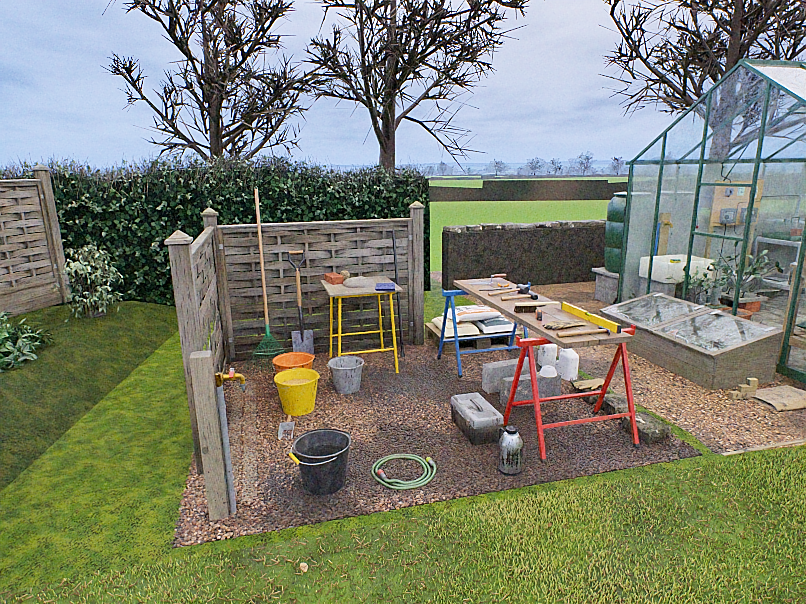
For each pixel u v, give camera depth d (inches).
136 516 105.43
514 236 294.26
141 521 103.90
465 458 124.40
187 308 109.88
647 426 131.48
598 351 195.18
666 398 155.01
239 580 88.41
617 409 141.76
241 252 181.87
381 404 153.45
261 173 264.03
